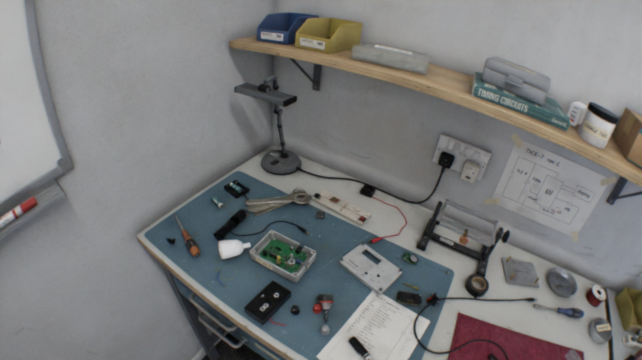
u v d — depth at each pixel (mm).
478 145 754
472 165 751
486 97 517
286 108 1049
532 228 763
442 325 594
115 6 460
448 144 784
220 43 753
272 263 685
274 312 590
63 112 458
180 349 1095
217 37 735
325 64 643
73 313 600
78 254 586
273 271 680
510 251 783
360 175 1021
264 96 722
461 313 614
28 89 367
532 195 722
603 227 625
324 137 1024
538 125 462
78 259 589
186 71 699
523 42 565
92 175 570
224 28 740
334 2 766
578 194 639
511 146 702
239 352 1313
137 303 815
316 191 939
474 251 762
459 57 671
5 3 256
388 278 679
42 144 430
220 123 886
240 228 783
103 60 494
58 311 555
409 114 824
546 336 554
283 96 722
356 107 904
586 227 658
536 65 573
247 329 569
